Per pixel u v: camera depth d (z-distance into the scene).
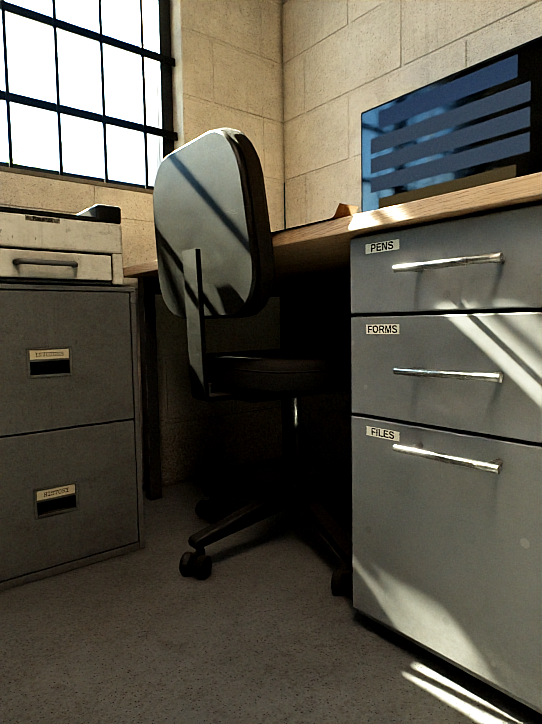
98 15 1.641
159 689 0.804
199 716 0.748
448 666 0.846
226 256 1.051
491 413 0.726
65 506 1.207
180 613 1.015
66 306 1.168
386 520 0.884
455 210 0.728
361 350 0.905
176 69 1.825
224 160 1.009
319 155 1.938
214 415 1.943
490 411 0.727
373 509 0.905
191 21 1.809
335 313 1.805
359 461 0.923
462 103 1.285
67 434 1.182
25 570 1.138
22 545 1.132
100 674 0.841
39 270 1.126
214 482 1.850
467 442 0.757
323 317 1.852
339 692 0.791
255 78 1.990
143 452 1.767
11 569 1.120
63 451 1.178
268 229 1.004
